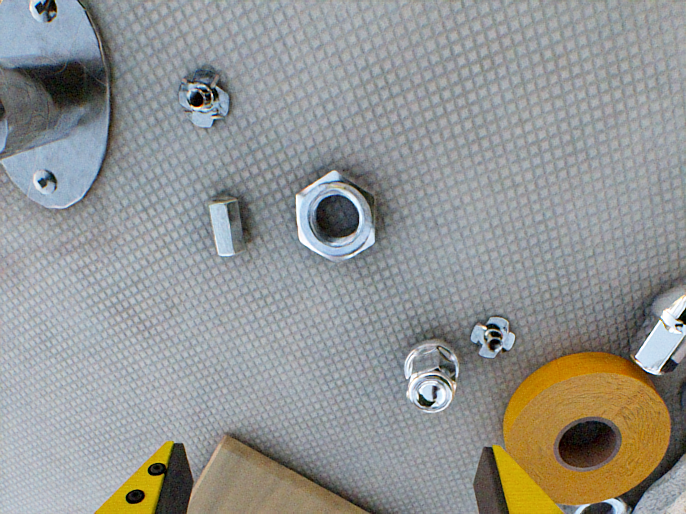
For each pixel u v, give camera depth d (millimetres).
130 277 233
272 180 203
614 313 226
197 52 175
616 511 288
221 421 282
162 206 212
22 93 155
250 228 216
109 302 242
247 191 207
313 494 296
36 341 258
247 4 165
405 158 195
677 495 273
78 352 261
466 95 179
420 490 302
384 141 191
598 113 178
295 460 295
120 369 266
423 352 231
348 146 193
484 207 204
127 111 189
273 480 291
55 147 195
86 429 293
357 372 257
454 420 270
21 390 278
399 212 208
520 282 222
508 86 176
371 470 295
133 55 176
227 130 192
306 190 197
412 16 164
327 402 269
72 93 178
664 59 164
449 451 282
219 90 182
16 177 203
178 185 206
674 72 167
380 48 172
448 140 189
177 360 260
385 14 165
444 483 297
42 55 172
